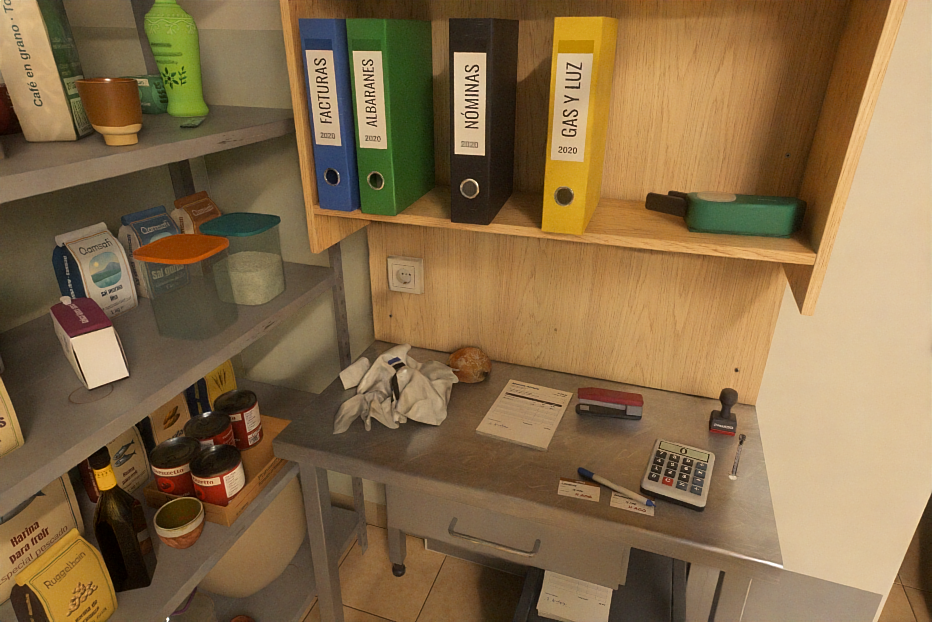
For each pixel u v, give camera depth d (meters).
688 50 1.040
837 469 1.328
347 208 1.101
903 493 1.302
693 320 1.232
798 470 1.359
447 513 1.124
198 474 1.218
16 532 1.086
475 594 1.756
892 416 1.242
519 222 1.040
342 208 1.104
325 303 1.682
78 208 1.299
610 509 0.992
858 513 1.354
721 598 0.998
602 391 1.225
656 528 0.956
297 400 1.676
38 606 0.938
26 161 0.800
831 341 1.220
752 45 1.008
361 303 1.640
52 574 0.957
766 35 0.996
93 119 0.883
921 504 1.299
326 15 1.104
